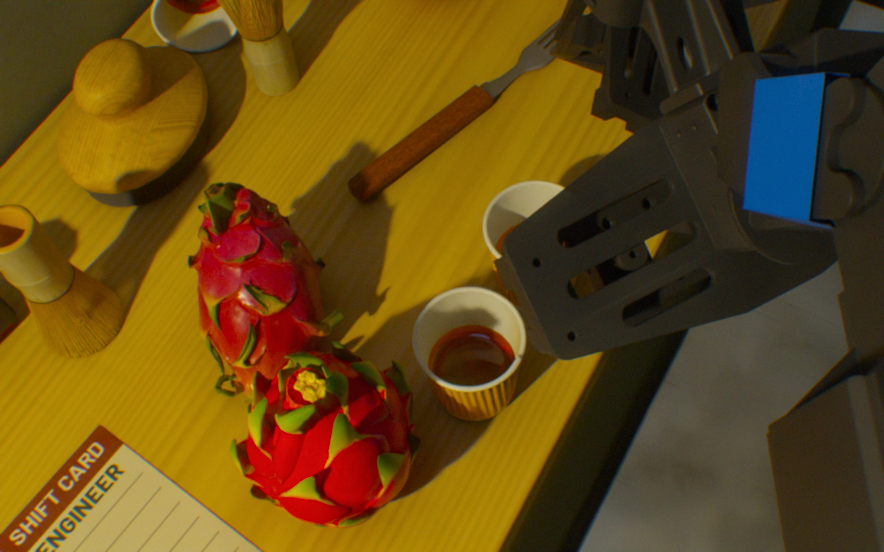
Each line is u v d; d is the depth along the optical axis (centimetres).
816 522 16.9
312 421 45.4
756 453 64.5
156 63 65.9
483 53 70.9
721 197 28.2
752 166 23.5
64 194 66.8
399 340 59.9
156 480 56.2
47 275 54.6
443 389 52.8
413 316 60.6
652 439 65.4
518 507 54.5
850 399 16.0
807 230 26.1
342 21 73.3
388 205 64.8
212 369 59.6
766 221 25.8
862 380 15.9
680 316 29.9
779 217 23.8
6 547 54.8
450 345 57.3
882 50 23.8
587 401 74.7
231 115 69.4
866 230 19.7
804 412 17.4
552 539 96.9
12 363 60.7
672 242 82.8
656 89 53.3
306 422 45.4
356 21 73.2
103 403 58.9
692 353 68.3
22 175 67.9
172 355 60.3
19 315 62.3
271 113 69.3
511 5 73.0
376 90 69.8
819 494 16.8
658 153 30.0
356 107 69.1
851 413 15.9
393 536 53.9
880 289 19.1
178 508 55.4
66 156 63.7
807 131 20.9
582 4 59.8
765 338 68.5
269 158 67.3
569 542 120.0
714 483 63.7
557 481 78.9
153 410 58.5
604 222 31.9
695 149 28.4
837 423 16.3
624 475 64.3
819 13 136.2
